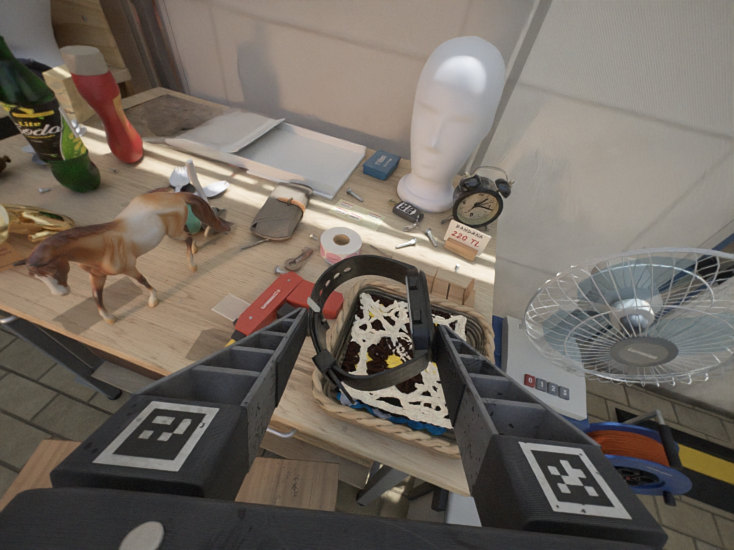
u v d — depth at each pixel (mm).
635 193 744
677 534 971
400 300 441
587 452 83
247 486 428
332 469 457
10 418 918
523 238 921
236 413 81
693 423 1237
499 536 53
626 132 665
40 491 52
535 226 883
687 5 518
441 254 561
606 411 1216
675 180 699
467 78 455
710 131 622
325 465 459
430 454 337
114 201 528
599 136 685
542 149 737
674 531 977
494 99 488
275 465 450
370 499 772
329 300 428
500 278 1057
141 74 934
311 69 769
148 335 380
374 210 621
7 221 365
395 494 932
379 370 347
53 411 945
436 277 486
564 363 642
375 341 373
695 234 767
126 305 402
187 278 444
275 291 422
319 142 764
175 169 582
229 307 408
